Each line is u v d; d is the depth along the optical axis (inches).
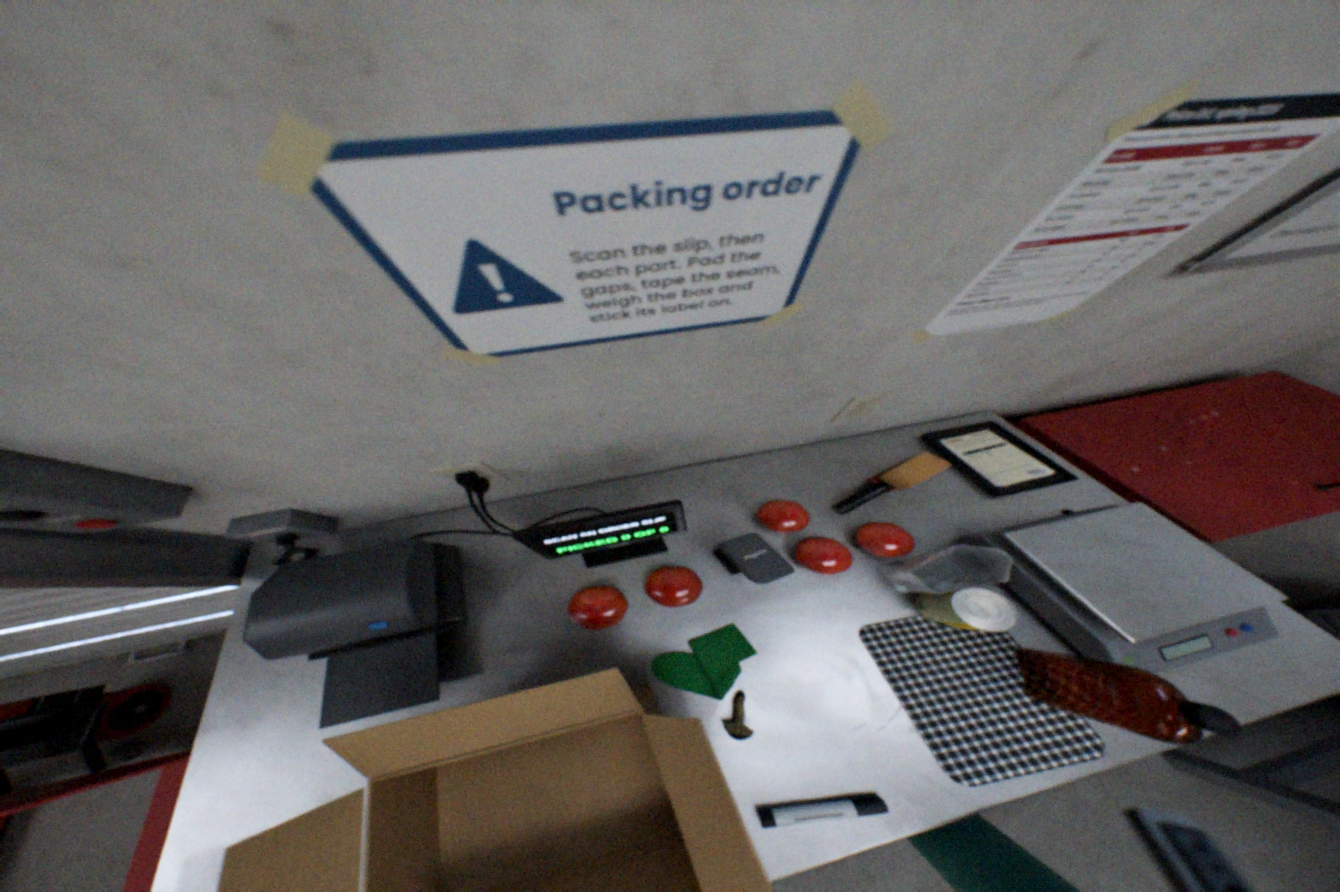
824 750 19.41
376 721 20.61
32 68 5.65
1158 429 34.75
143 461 15.50
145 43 5.65
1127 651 20.30
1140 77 9.22
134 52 5.71
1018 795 18.16
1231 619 21.19
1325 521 42.69
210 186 7.43
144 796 41.53
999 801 18.03
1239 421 35.20
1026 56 8.27
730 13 6.66
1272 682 20.94
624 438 23.83
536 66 6.78
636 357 15.85
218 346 10.99
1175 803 39.50
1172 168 12.17
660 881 14.71
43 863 38.32
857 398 25.30
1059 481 29.93
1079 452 33.16
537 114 7.44
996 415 35.05
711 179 9.37
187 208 7.69
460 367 14.10
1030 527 23.45
